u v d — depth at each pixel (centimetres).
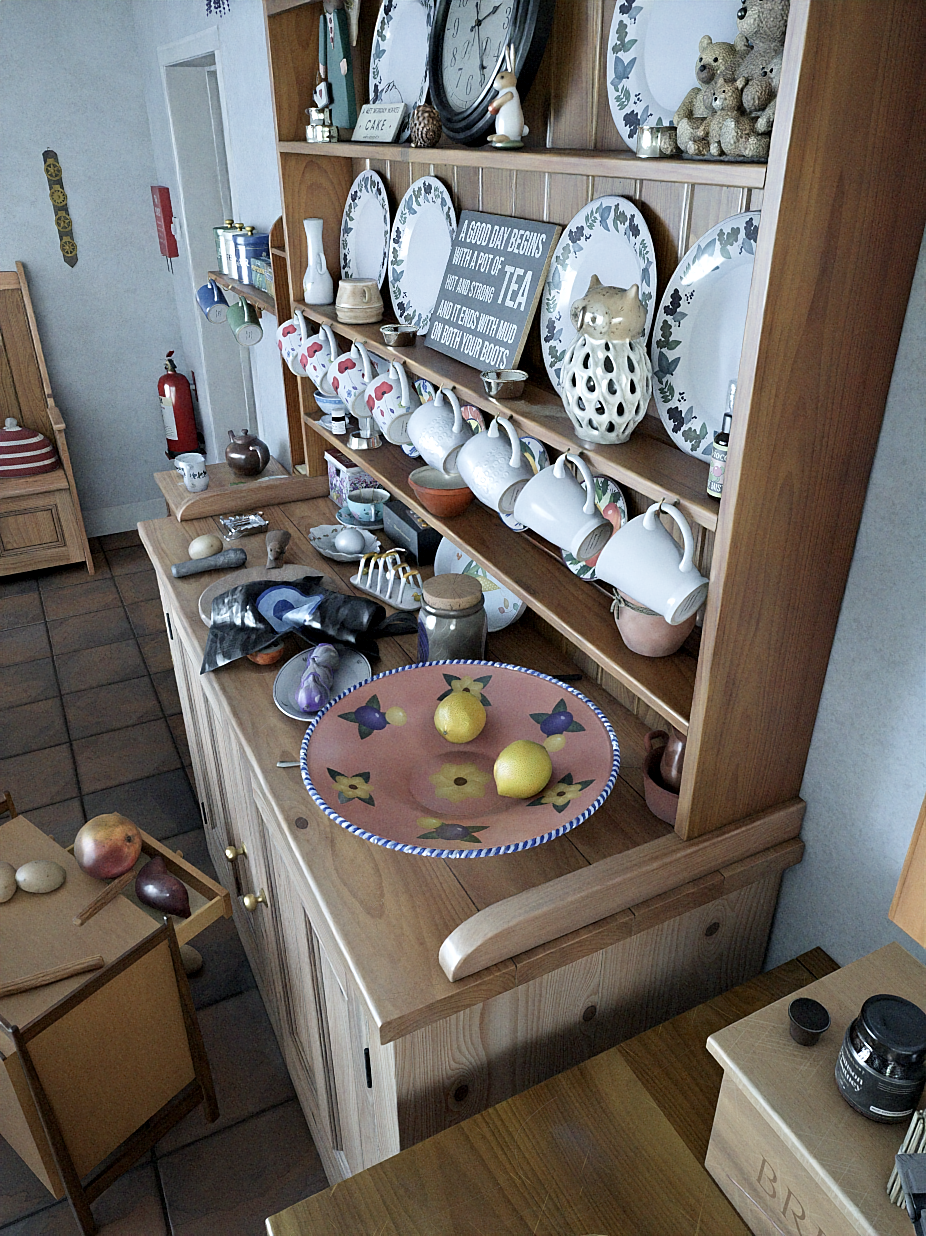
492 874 109.9
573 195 124.0
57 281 396.1
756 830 110.1
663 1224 87.5
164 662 344.8
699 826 106.7
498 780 111.1
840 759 106.6
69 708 318.0
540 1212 88.5
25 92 362.7
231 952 224.0
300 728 136.6
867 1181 72.1
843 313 82.0
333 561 188.6
